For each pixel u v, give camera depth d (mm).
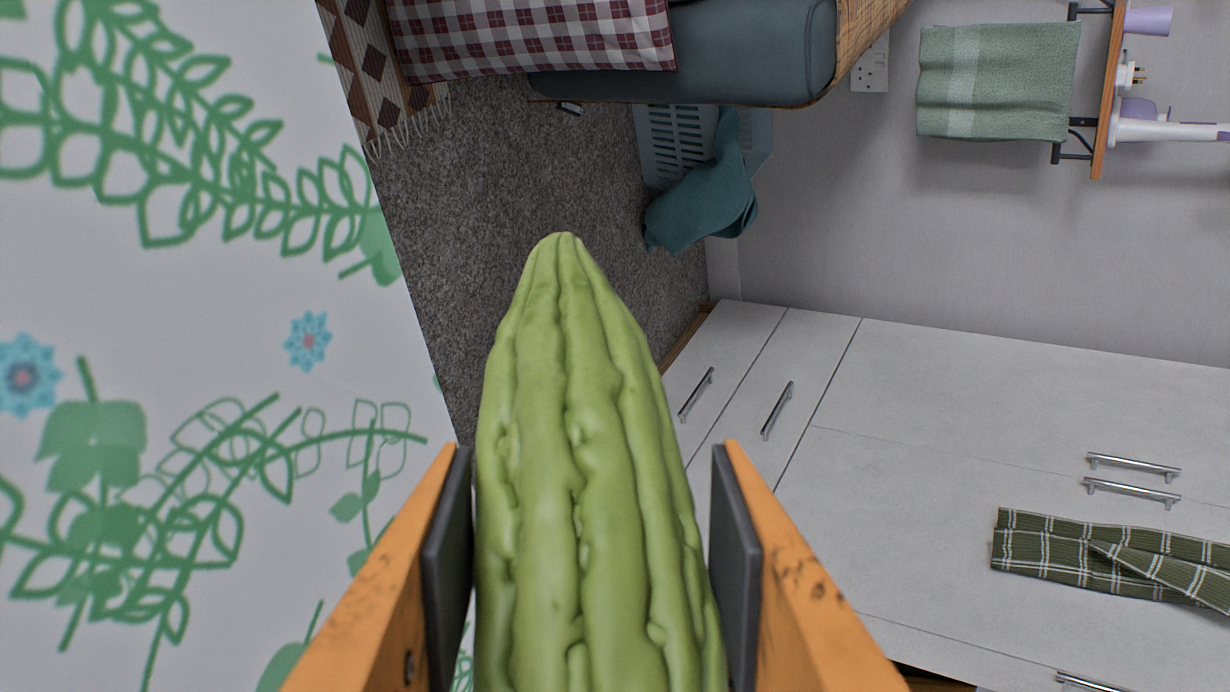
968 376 1985
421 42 1235
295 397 322
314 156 314
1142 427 1760
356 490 358
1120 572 1396
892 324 2206
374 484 367
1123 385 1877
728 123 1852
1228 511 1545
